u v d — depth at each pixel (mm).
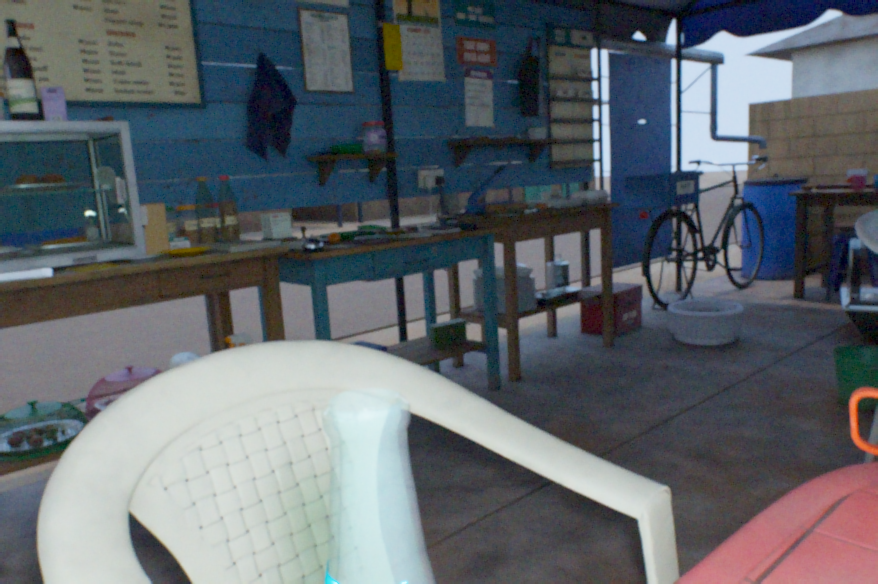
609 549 1829
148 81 2549
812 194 4587
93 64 2421
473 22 3621
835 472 658
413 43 3370
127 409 748
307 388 906
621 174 4637
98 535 620
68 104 2373
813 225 5697
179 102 2631
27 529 2137
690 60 5270
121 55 2479
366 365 959
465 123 3648
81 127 2033
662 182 4137
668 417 2737
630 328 4156
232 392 838
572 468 808
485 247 3073
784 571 507
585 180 4392
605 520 1978
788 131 5725
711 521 1938
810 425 2570
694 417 2720
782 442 2435
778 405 2793
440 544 1904
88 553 595
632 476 787
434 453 2526
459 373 3508
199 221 2508
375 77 3241
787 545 540
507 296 3266
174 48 2601
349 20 3120
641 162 4779
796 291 4781
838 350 2820
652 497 746
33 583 1835
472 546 1884
